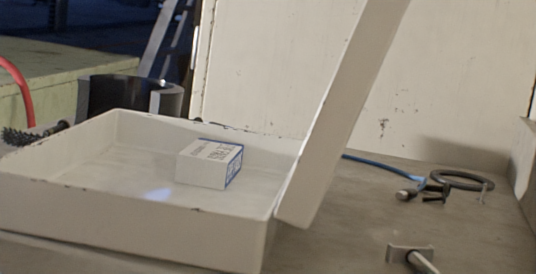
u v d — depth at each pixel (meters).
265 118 1.231
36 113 1.561
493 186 1.030
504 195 1.013
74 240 0.626
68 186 0.618
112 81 1.091
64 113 1.691
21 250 0.599
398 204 0.894
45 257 0.592
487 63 1.151
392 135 1.197
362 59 0.567
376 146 1.204
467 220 0.868
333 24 1.185
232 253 0.608
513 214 0.923
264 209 0.785
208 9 1.223
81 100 1.016
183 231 0.611
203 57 1.237
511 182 1.069
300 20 1.194
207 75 1.239
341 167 1.039
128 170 0.857
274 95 1.222
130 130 0.962
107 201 0.615
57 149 0.788
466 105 1.167
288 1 1.193
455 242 0.780
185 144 0.955
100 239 0.622
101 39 10.716
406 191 0.911
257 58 1.218
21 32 10.229
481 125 1.168
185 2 16.871
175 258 0.616
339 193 0.905
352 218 0.812
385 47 0.563
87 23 12.870
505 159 1.169
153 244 0.616
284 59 1.209
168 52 5.002
